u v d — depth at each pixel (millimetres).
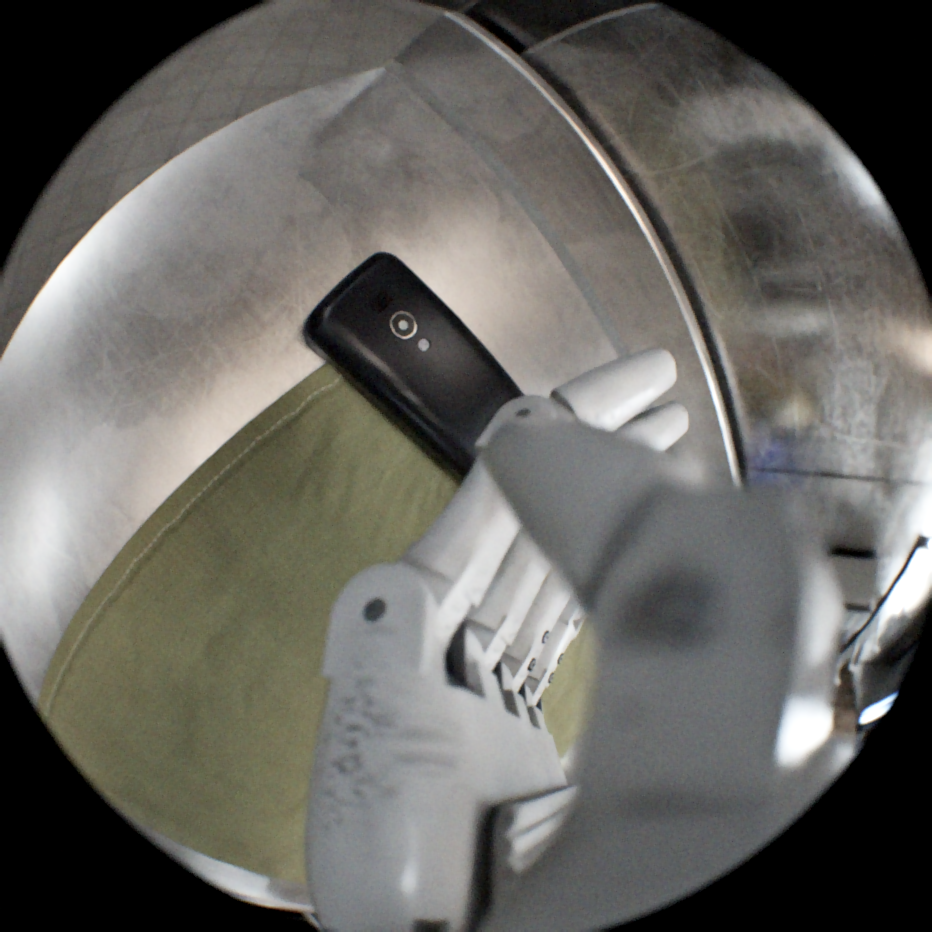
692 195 145
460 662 52
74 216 406
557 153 149
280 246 118
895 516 153
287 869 102
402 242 148
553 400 78
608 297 216
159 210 84
